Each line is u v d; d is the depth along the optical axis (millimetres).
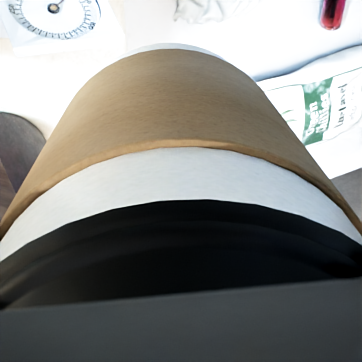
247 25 704
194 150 100
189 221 80
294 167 104
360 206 981
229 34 701
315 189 104
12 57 521
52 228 88
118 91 129
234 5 669
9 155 509
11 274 83
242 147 102
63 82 553
